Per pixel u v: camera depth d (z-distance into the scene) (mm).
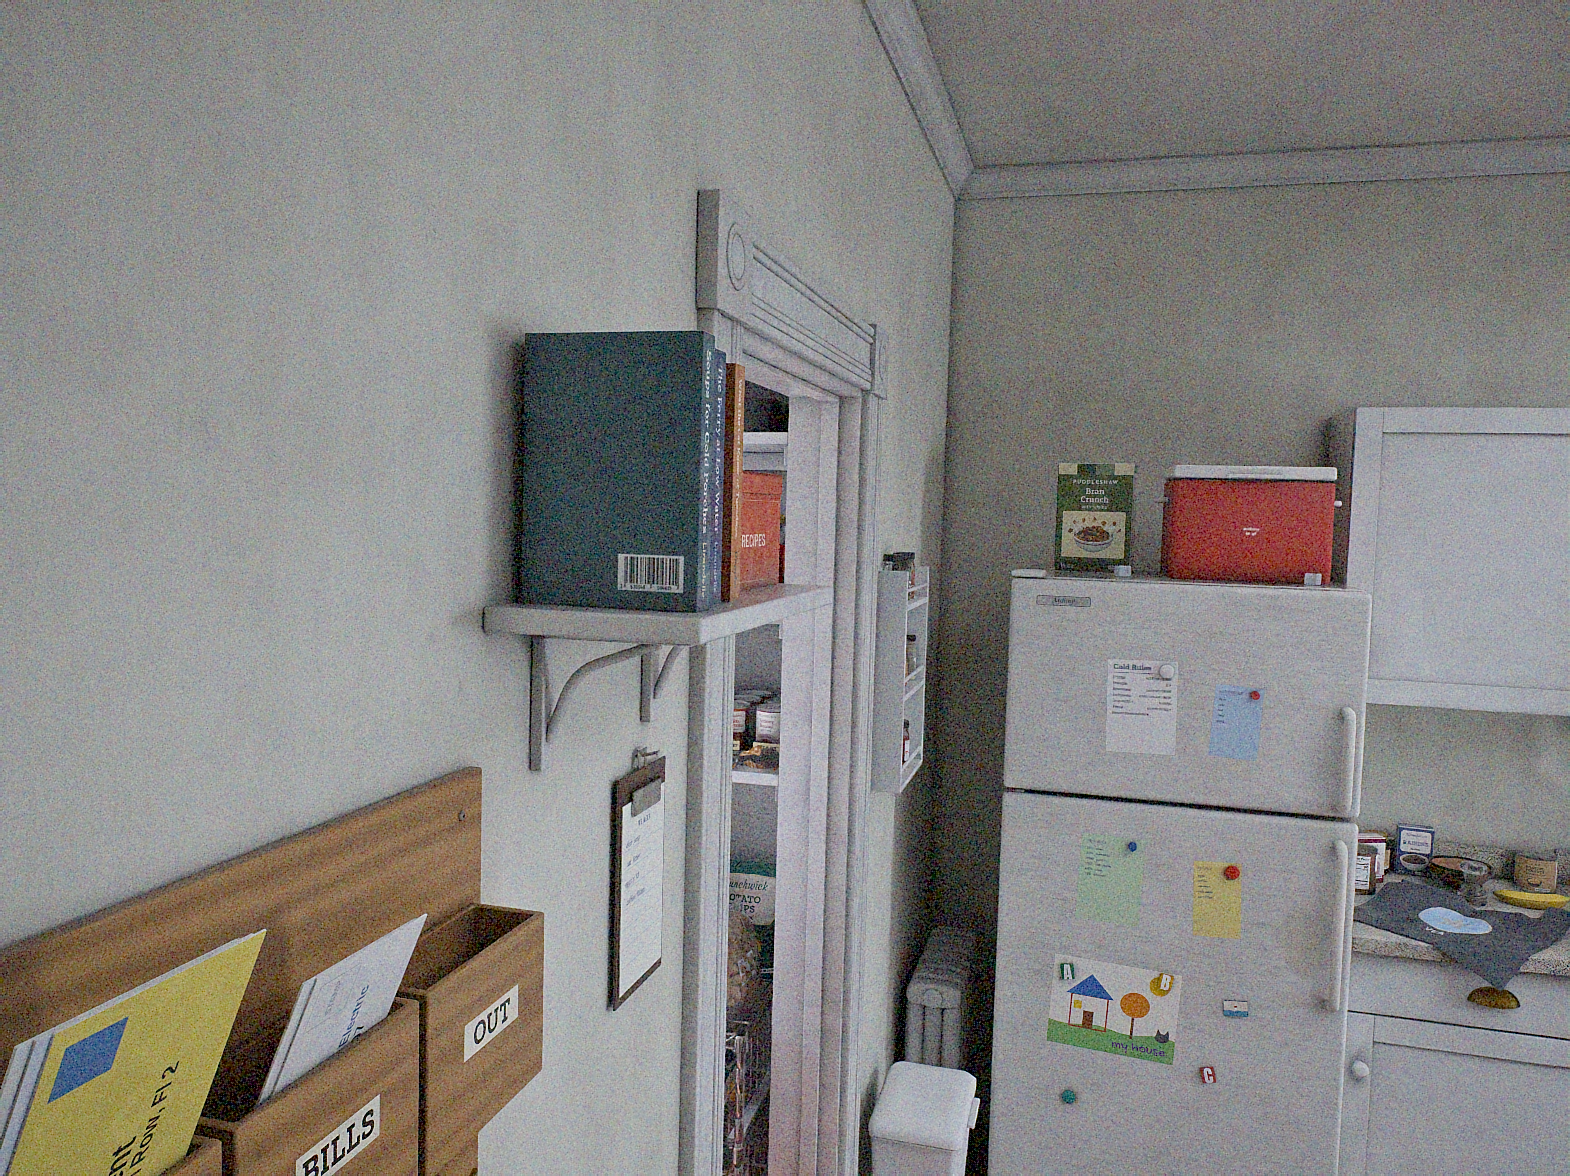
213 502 610
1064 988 2636
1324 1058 2493
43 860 520
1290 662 2468
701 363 862
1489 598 2733
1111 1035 2613
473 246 845
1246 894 2518
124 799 562
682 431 869
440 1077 712
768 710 2364
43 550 513
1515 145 2893
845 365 1964
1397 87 2574
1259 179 3091
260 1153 558
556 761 1013
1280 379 3118
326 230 687
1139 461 3228
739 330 1395
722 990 1447
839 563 2210
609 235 1072
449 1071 722
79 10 519
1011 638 2627
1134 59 2458
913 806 3070
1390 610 2792
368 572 741
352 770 734
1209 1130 2566
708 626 846
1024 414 3306
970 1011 3108
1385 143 2954
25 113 495
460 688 855
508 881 939
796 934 2275
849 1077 2281
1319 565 2640
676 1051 1348
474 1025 749
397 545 770
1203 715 2522
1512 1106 2536
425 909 797
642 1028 1240
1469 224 2976
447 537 829
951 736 3415
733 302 1346
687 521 872
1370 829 3119
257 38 626
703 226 1292
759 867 2569
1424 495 2759
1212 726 2518
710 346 877
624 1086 1198
